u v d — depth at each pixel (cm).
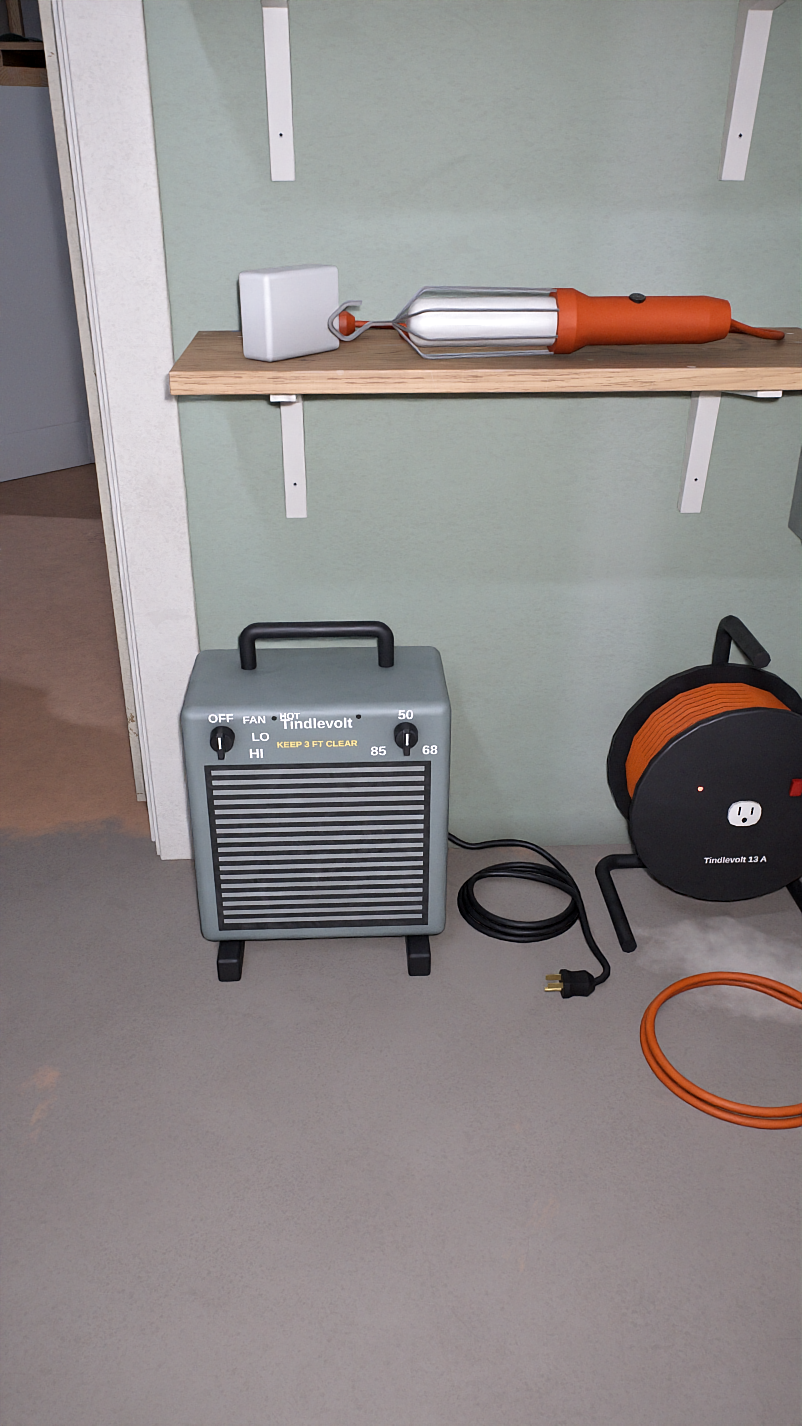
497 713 130.7
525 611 124.8
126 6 95.8
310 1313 84.1
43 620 204.7
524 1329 83.0
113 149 100.8
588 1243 89.4
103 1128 99.8
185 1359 80.9
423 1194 93.6
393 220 105.7
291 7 97.4
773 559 123.3
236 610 123.2
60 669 185.8
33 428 287.3
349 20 98.0
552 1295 85.4
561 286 109.1
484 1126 100.0
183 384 90.5
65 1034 110.2
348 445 115.3
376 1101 102.6
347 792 109.6
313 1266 87.6
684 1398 78.4
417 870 114.3
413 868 114.2
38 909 128.1
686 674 120.4
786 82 101.8
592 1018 112.3
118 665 187.3
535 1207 92.4
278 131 100.2
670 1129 99.7
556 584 123.5
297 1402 78.2
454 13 98.1
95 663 188.0
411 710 105.7
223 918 116.0
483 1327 83.1
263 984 116.8
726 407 115.3
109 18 96.2
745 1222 91.2
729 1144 98.3
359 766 108.3
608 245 107.5
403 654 116.1
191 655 124.2
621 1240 89.7
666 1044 109.1
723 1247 89.1
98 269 105.4
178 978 117.6
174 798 132.7
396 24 98.3
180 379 90.3
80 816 145.6
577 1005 114.0
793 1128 99.8
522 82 100.8
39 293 276.7
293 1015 112.6
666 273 109.0
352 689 108.7
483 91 101.0
